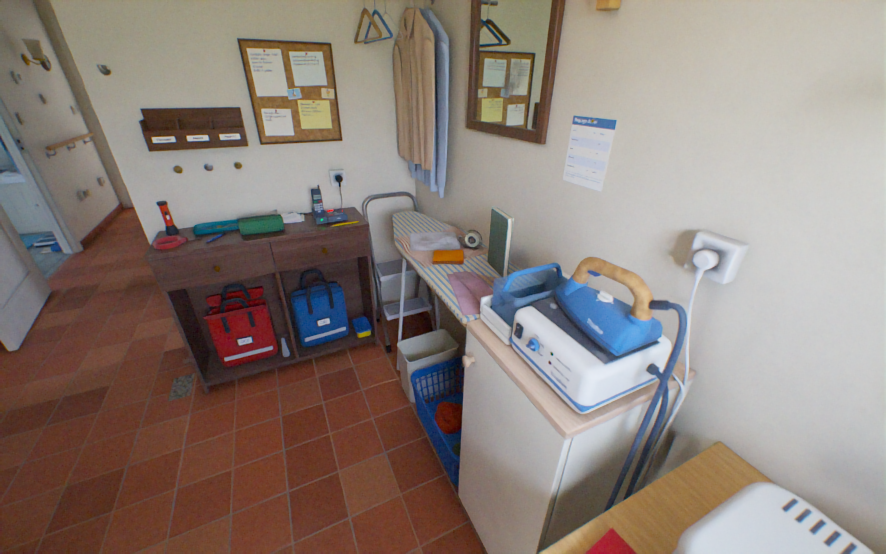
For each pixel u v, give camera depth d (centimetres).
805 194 59.8
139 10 139.8
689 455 88.6
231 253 163.5
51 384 194.6
